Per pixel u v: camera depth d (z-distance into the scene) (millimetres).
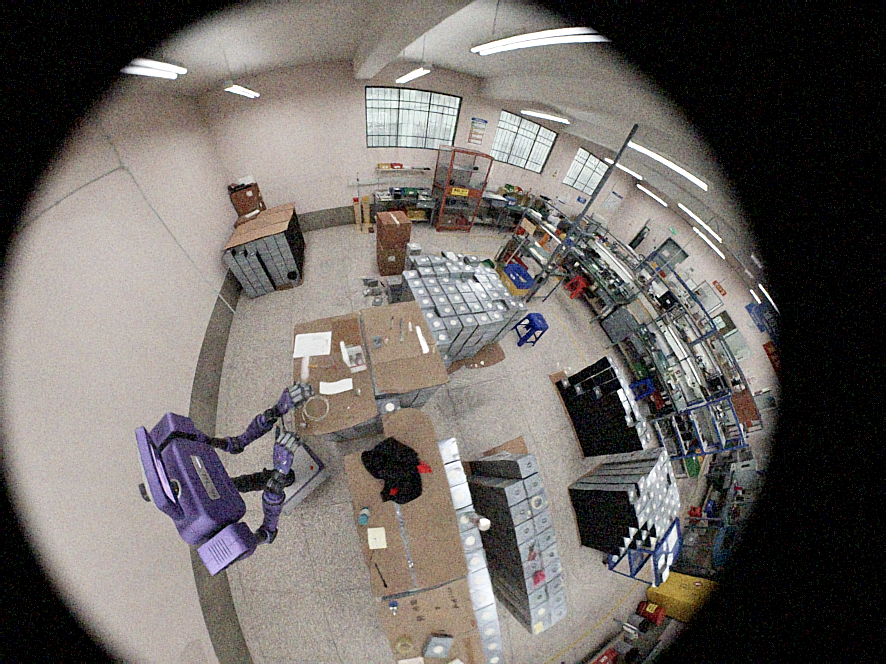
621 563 1117
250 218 2757
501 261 3605
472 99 1793
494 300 1931
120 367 916
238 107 1359
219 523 552
